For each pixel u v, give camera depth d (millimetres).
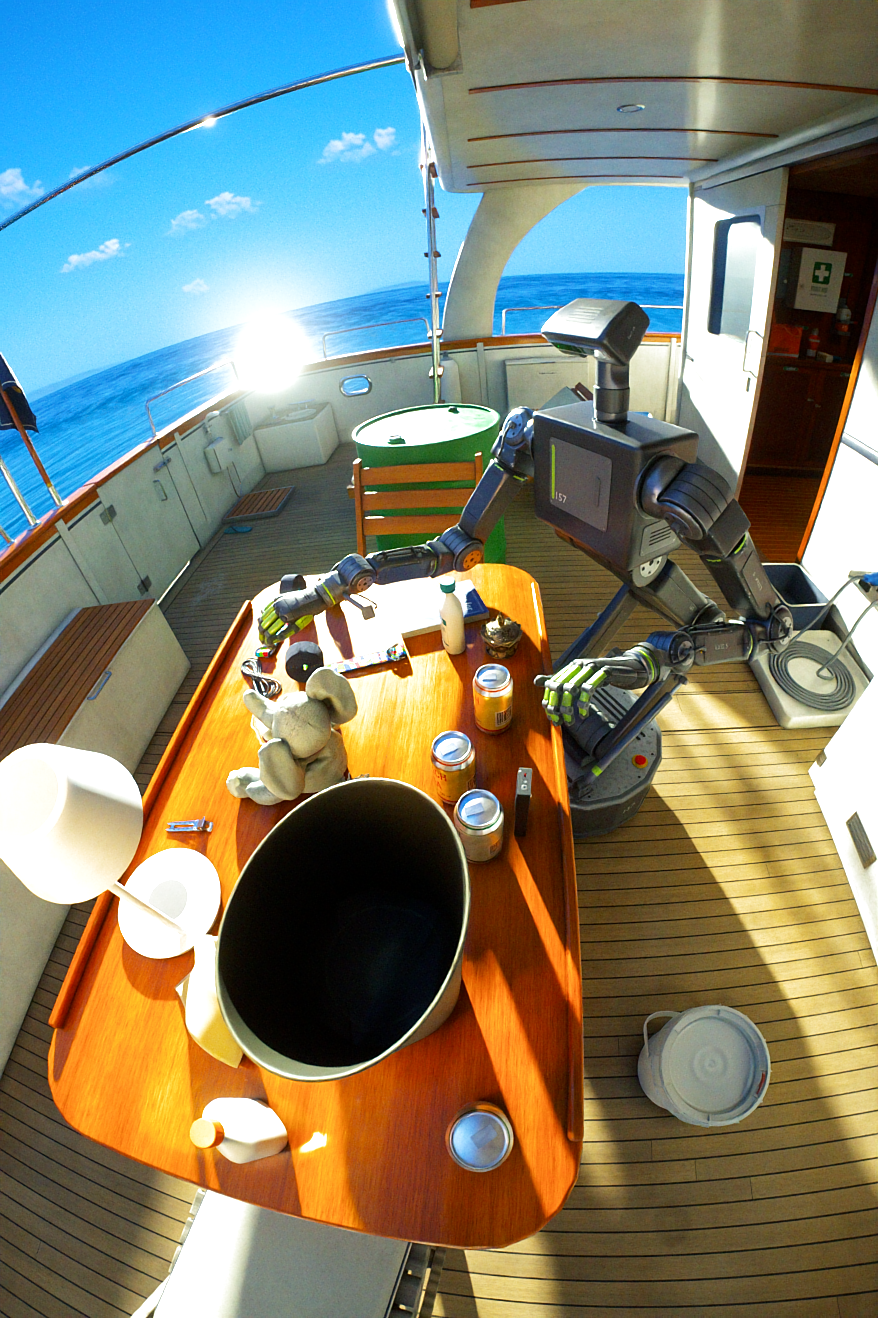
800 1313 436
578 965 521
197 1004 516
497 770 781
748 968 996
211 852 749
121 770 545
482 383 4036
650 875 1260
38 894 455
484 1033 499
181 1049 520
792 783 1341
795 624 1774
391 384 4162
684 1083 714
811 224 1945
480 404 4192
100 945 641
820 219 1906
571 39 709
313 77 770
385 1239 456
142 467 2651
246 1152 353
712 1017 793
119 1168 842
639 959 1098
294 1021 401
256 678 1034
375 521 1675
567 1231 670
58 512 2023
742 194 1567
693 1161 712
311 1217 363
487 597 1121
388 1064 489
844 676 1535
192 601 2826
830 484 1604
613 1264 599
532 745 803
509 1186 366
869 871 912
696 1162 709
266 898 431
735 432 2305
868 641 1469
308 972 477
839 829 1062
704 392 2590
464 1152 330
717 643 697
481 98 1072
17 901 1233
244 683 1043
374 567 988
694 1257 569
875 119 791
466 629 1049
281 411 4418
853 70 645
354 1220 358
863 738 988
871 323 1139
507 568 1196
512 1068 463
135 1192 799
